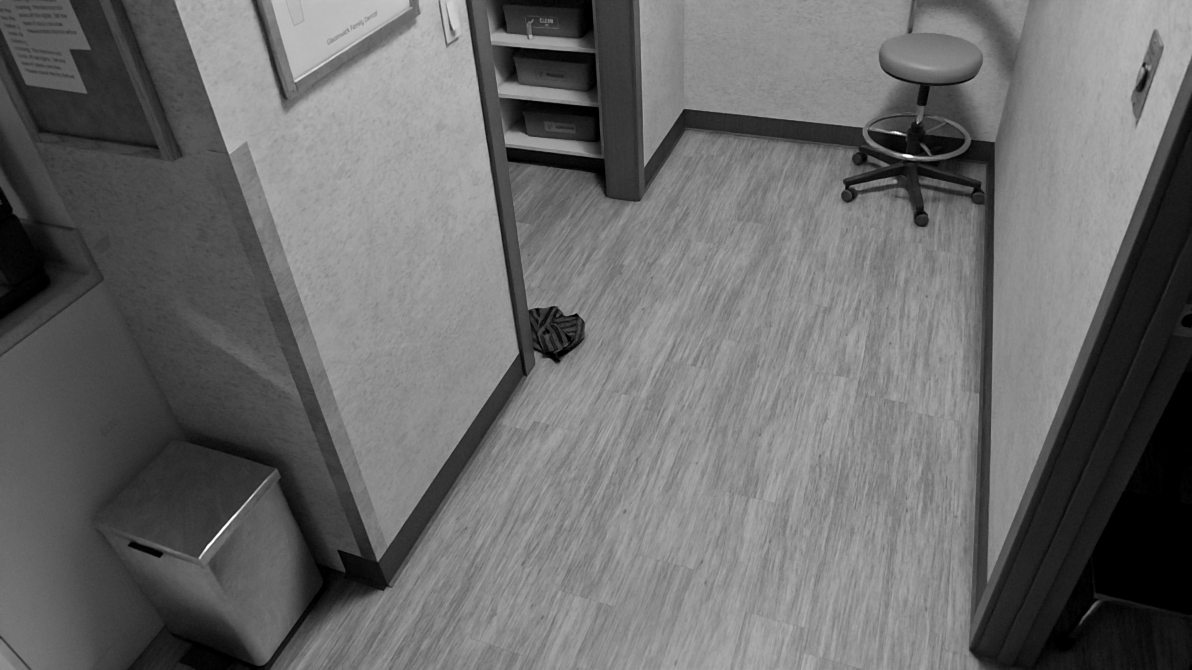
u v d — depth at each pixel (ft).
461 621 6.680
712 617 6.581
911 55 10.112
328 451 5.987
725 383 8.688
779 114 12.708
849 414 8.233
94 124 4.682
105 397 5.869
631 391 8.676
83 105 4.618
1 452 5.189
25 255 5.270
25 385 5.270
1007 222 8.977
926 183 11.644
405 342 6.579
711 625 6.527
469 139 6.959
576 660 6.361
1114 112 5.026
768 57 12.235
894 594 6.639
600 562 7.049
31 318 5.233
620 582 6.884
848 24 11.547
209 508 5.802
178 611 6.231
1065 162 6.312
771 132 12.921
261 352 5.541
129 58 4.231
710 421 8.271
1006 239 8.816
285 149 4.910
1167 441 7.332
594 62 11.833
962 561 6.837
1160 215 3.818
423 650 6.496
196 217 4.929
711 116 13.118
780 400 8.444
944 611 6.492
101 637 6.185
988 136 11.780
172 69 4.270
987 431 7.629
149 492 5.948
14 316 5.240
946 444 7.849
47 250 5.633
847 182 11.237
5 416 5.175
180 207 4.926
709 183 11.978
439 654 6.462
